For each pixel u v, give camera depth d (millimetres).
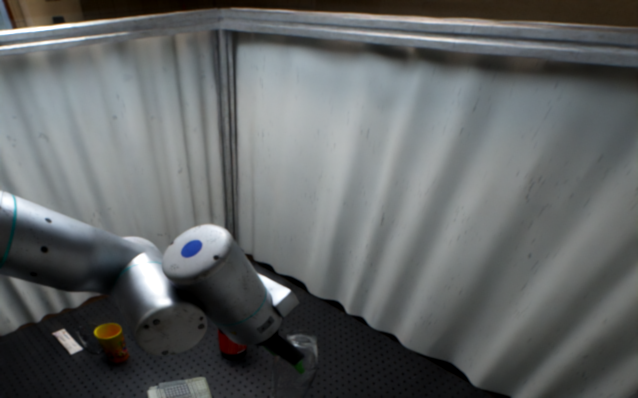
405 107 903
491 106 790
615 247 750
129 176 1303
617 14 1383
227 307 520
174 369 1246
